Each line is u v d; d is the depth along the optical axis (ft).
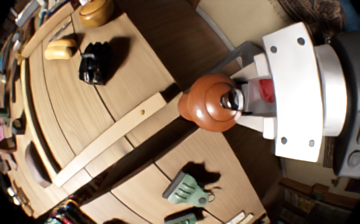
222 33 3.950
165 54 3.634
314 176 2.534
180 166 0.755
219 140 0.836
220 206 0.822
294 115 0.184
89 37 0.727
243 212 0.874
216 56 4.111
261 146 4.518
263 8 1.946
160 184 0.712
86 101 0.725
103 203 0.579
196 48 3.924
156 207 0.687
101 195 0.592
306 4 0.737
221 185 0.828
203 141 0.804
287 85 0.191
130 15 3.356
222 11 3.174
